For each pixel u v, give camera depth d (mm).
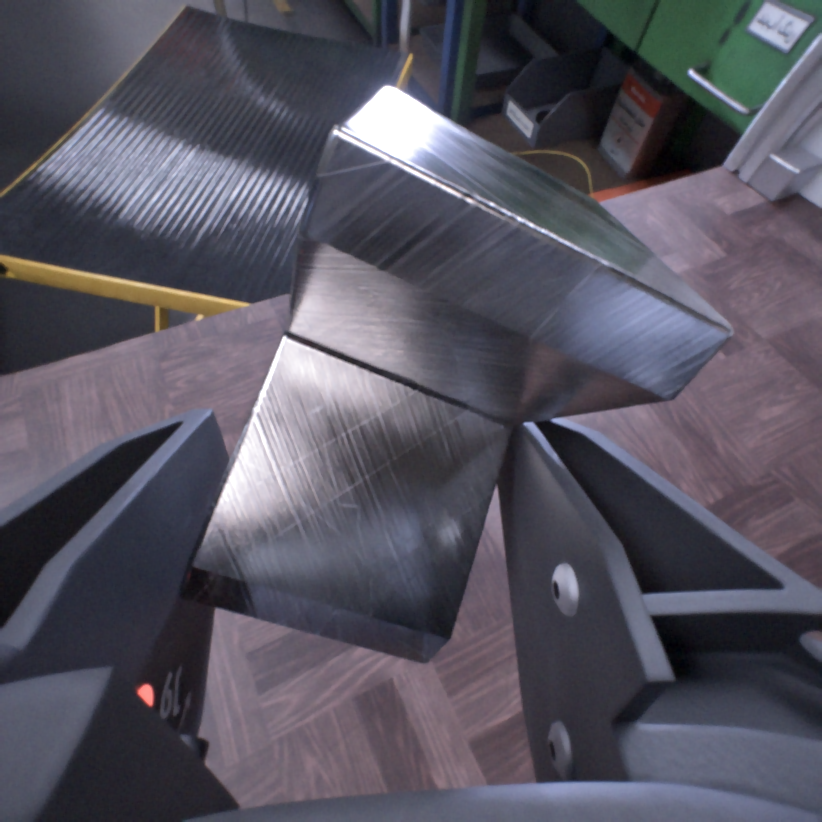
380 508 69
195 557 62
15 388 418
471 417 74
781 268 555
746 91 799
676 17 867
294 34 1019
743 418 448
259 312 476
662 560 69
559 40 1938
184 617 68
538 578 67
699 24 839
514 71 1742
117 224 707
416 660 73
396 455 70
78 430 402
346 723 312
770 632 57
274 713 312
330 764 301
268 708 313
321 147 830
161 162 784
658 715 55
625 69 1584
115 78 2015
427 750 307
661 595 54
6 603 64
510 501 81
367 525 68
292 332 66
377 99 54
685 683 58
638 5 920
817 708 58
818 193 609
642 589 75
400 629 68
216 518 63
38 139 1785
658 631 56
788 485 417
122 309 1432
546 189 59
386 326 52
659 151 1486
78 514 67
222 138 826
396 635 69
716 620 55
